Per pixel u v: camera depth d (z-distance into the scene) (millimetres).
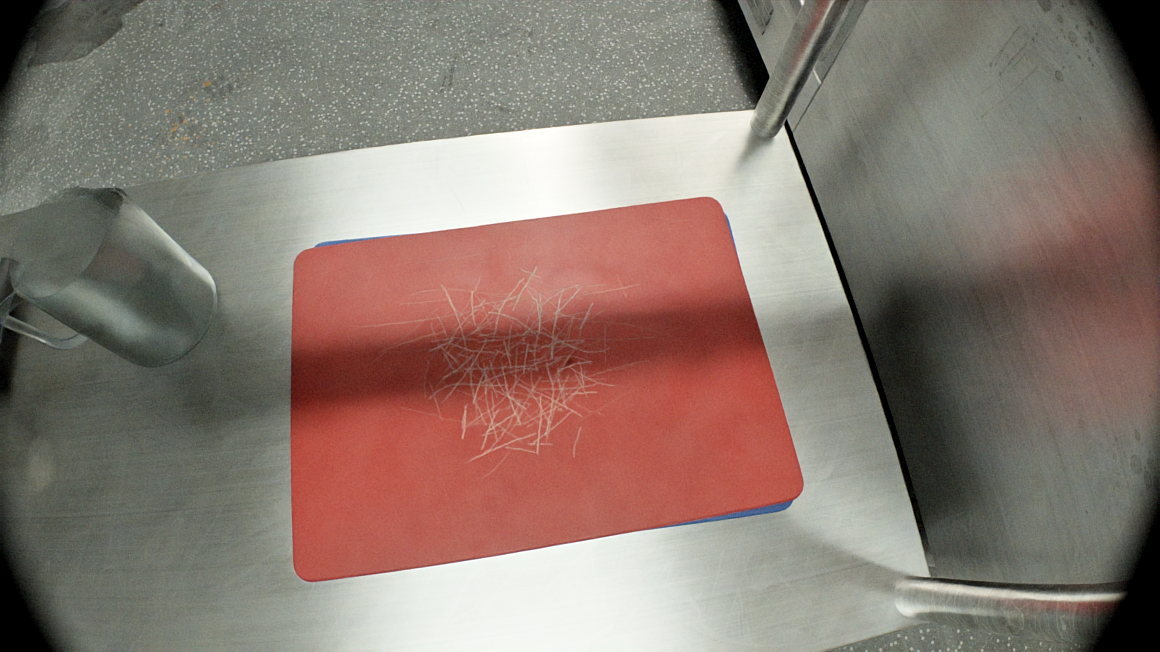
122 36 875
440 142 548
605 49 869
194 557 398
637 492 407
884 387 536
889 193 490
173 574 393
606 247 482
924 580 382
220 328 469
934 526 474
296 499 397
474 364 439
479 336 448
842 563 413
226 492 418
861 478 438
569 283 468
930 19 399
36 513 400
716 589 405
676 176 541
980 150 375
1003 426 384
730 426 427
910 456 503
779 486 411
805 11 428
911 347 487
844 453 445
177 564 396
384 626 388
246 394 448
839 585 407
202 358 458
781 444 423
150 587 388
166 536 403
